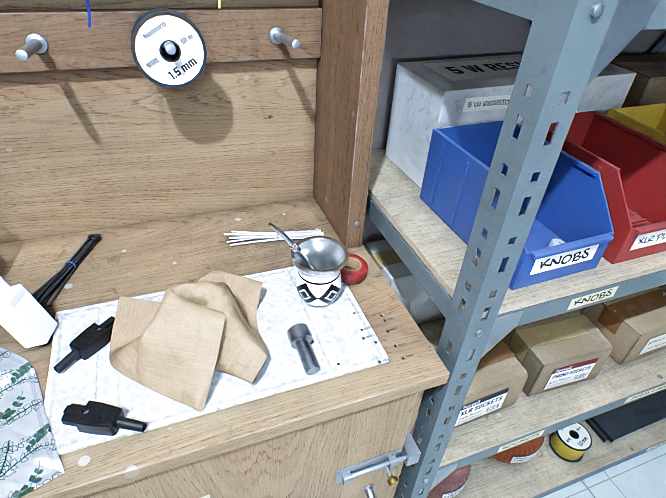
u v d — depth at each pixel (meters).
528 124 0.421
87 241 0.759
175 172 0.796
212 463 0.551
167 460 0.493
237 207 0.882
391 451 0.710
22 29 0.589
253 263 0.757
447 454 0.841
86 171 0.742
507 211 0.469
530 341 0.932
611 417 1.344
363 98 0.639
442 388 0.666
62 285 0.687
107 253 0.757
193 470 0.545
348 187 0.734
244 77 0.743
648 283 0.693
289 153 0.853
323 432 0.601
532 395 0.953
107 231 0.804
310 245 0.671
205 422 0.528
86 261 0.738
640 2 0.376
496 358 0.893
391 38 0.823
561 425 0.936
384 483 0.775
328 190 0.831
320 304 0.662
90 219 0.792
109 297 0.677
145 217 0.826
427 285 0.664
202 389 0.532
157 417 0.525
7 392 0.543
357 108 0.647
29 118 0.668
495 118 0.769
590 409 0.942
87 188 0.758
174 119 0.743
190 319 0.538
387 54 0.838
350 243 0.795
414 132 0.799
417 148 0.800
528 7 0.403
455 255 0.666
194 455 0.506
